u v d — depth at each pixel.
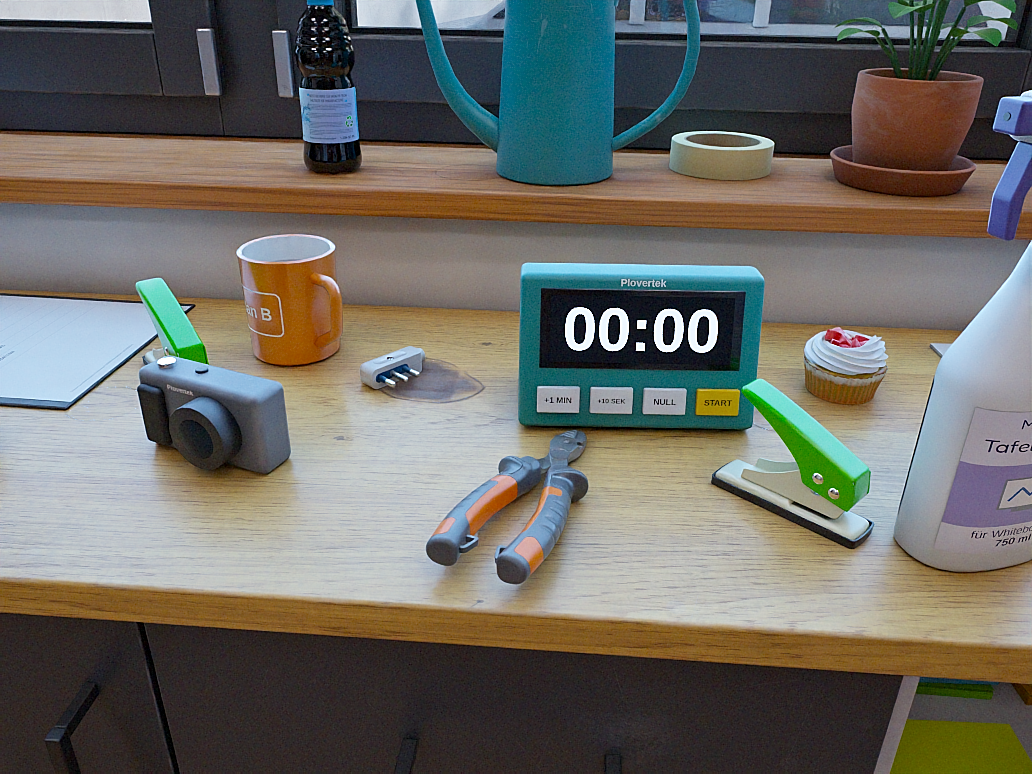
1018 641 0.449
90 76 0.973
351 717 0.526
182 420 0.563
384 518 0.540
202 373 0.585
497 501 0.528
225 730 0.540
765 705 0.493
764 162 0.850
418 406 0.676
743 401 0.633
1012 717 0.680
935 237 0.802
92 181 0.814
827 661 0.461
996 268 0.810
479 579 0.488
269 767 0.553
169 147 0.952
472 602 0.470
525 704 0.508
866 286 0.829
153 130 1.018
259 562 0.499
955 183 0.790
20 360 0.735
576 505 0.556
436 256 0.851
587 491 0.571
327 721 0.529
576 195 0.783
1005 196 0.414
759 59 0.907
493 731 0.521
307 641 0.499
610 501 0.561
